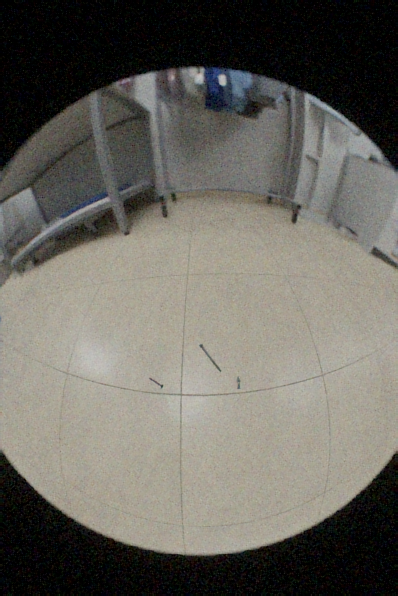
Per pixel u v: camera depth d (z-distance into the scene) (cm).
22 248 48.9
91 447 14.3
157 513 6.9
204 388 22.6
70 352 26.3
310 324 28.2
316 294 33.5
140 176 81.9
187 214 71.0
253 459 14.3
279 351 25.4
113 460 13.6
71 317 32.7
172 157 71.0
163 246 49.4
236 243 48.6
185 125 46.2
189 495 10.5
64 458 10.2
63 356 25.5
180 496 10.3
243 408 20.1
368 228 50.8
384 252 48.3
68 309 34.7
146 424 18.8
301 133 29.5
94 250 56.3
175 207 83.3
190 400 21.5
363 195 39.4
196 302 33.3
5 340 26.5
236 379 23.1
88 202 44.9
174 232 56.3
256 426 17.9
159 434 17.8
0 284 81.8
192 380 23.5
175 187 87.4
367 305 29.8
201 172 83.8
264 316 30.3
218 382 23.1
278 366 23.7
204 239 50.9
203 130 50.6
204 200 92.9
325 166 51.2
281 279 37.0
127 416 19.4
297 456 12.7
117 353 26.6
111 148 51.9
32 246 48.0
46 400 17.8
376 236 44.8
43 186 49.6
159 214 75.8
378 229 39.8
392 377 12.8
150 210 85.3
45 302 38.2
